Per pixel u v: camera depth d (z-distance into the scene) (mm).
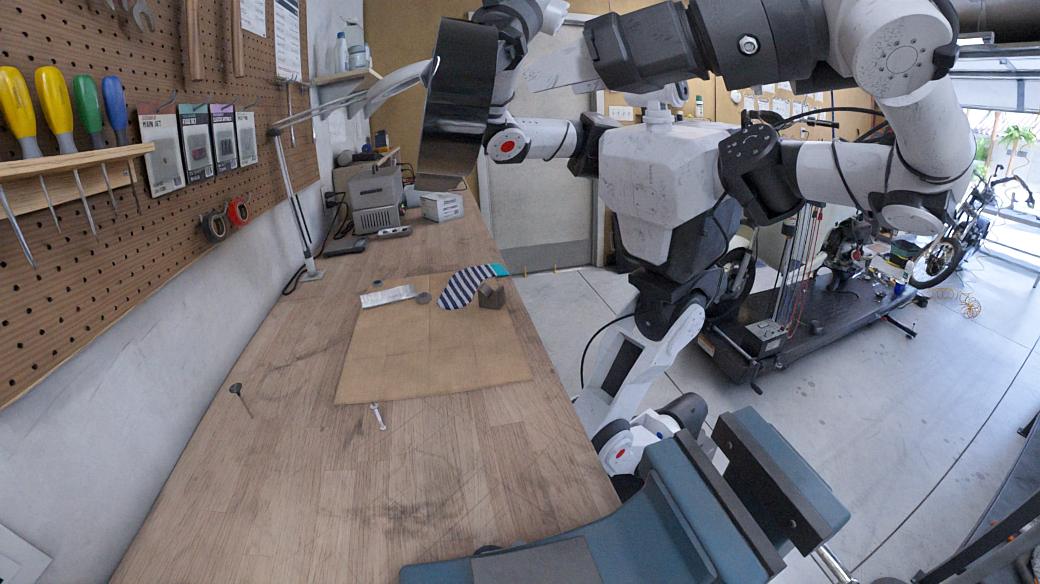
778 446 203
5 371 135
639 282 815
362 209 1228
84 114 205
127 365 295
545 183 2822
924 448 978
